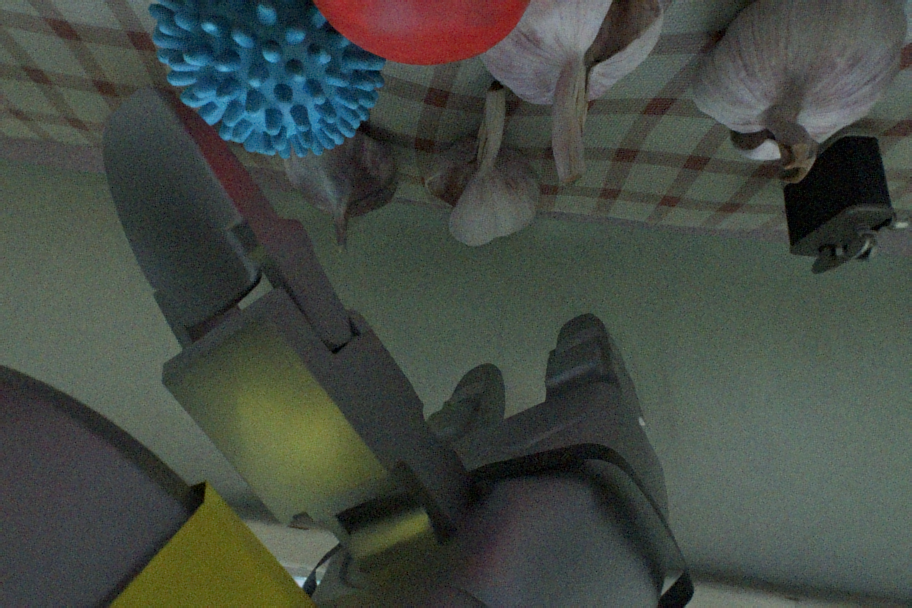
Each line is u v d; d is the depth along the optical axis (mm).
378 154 227
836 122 149
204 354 73
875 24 129
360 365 82
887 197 183
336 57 135
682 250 353
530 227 360
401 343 326
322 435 74
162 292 83
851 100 139
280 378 72
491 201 204
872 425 307
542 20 124
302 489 79
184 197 76
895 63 136
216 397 76
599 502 87
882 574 276
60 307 336
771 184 238
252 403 75
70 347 325
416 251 352
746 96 148
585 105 139
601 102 202
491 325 331
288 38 124
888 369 320
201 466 297
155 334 329
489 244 354
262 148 158
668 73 184
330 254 351
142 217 80
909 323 332
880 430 306
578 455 89
